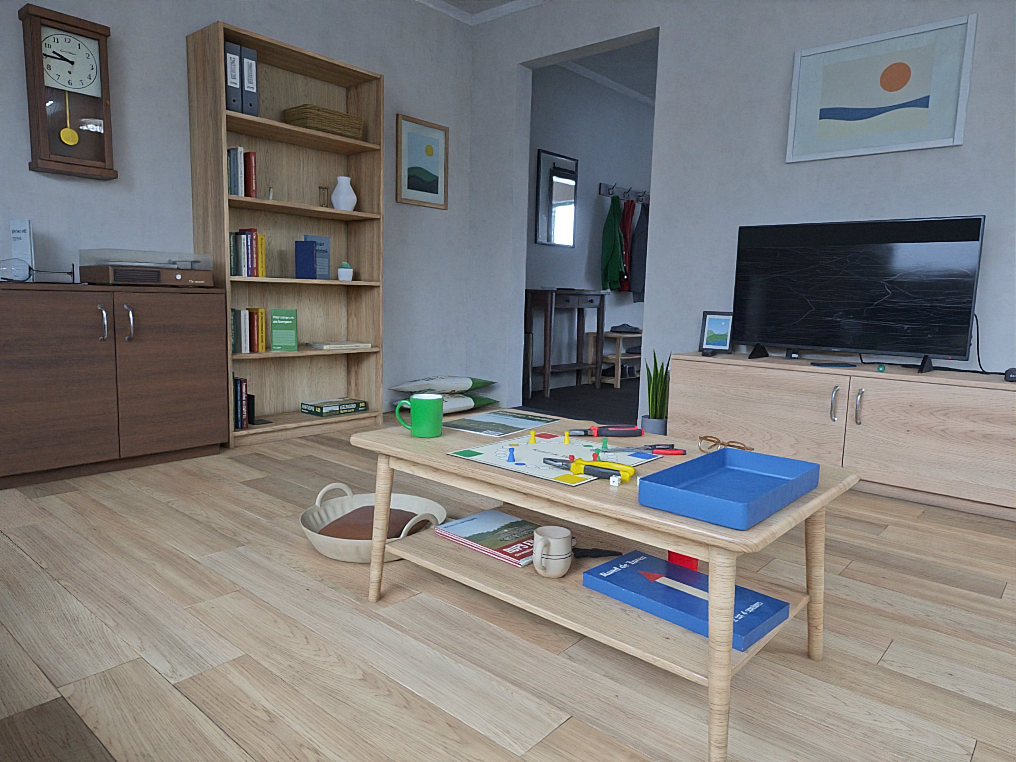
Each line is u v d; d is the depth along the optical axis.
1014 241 2.720
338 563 1.918
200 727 1.200
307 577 1.821
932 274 2.732
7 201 2.731
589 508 1.183
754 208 3.377
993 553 2.159
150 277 2.769
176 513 2.297
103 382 2.674
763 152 3.329
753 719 1.268
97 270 2.742
